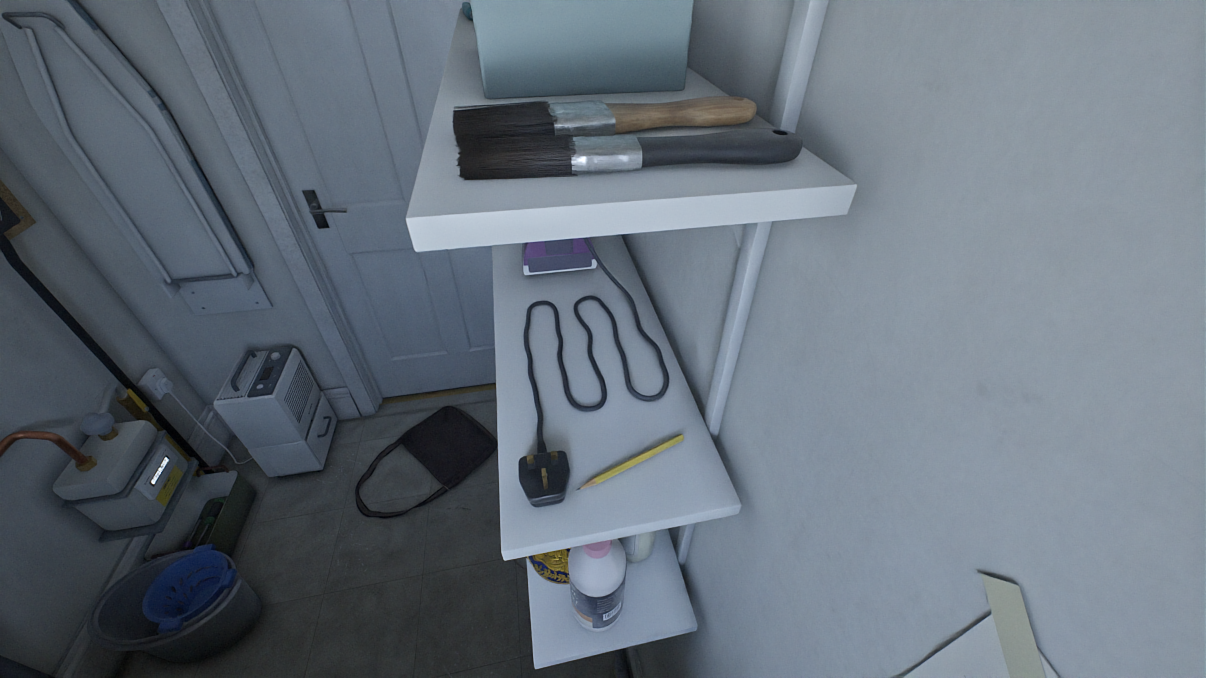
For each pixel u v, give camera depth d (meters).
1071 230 0.168
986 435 0.210
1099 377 0.165
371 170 1.673
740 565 0.516
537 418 0.532
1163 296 0.146
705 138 0.261
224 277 1.657
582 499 0.458
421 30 1.450
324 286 1.860
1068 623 0.186
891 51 0.236
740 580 0.521
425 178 0.245
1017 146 0.183
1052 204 0.173
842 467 0.316
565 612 0.674
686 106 0.307
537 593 0.692
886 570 0.286
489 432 2.177
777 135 0.263
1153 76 0.142
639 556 0.713
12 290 1.336
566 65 0.356
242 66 1.411
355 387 2.147
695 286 0.549
